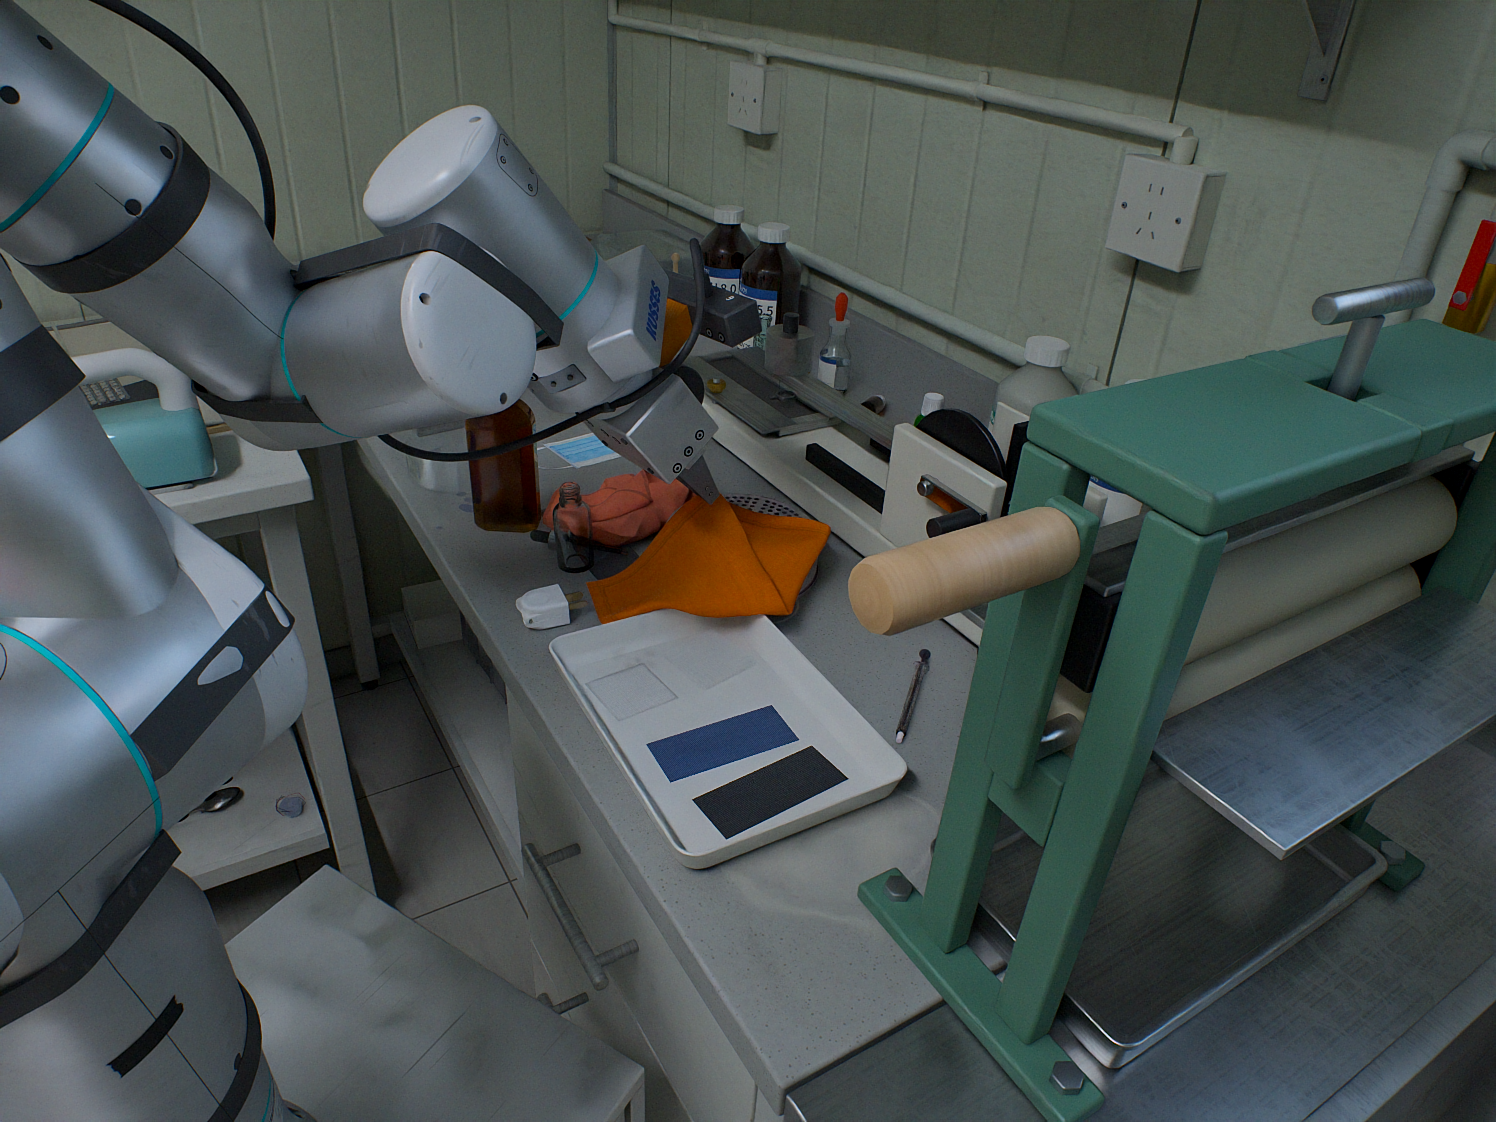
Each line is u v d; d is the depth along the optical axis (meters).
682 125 1.612
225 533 1.132
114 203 0.498
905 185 1.198
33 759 0.363
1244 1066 0.517
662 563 0.858
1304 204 0.798
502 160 0.590
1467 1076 0.638
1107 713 0.407
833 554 0.937
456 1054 0.693
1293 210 0.806
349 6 1.512
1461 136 0.667
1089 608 0.405
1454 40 0.677
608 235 1.864
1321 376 0.454
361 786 1.807
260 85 1.502
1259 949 0.545
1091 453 0.383
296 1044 0.692
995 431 0.796
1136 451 0.370
